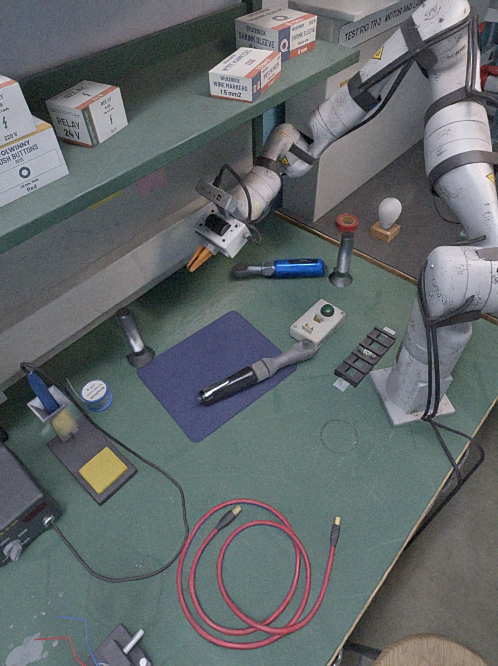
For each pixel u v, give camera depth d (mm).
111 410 844
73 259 843
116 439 747
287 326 968
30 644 609
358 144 1250
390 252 1192
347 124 813
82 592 649
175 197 961
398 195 1362
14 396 871
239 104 656
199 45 821
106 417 835
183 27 778
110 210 850
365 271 1073
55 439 793
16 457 734
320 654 593
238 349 926
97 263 877
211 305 1015
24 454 791
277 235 1173
